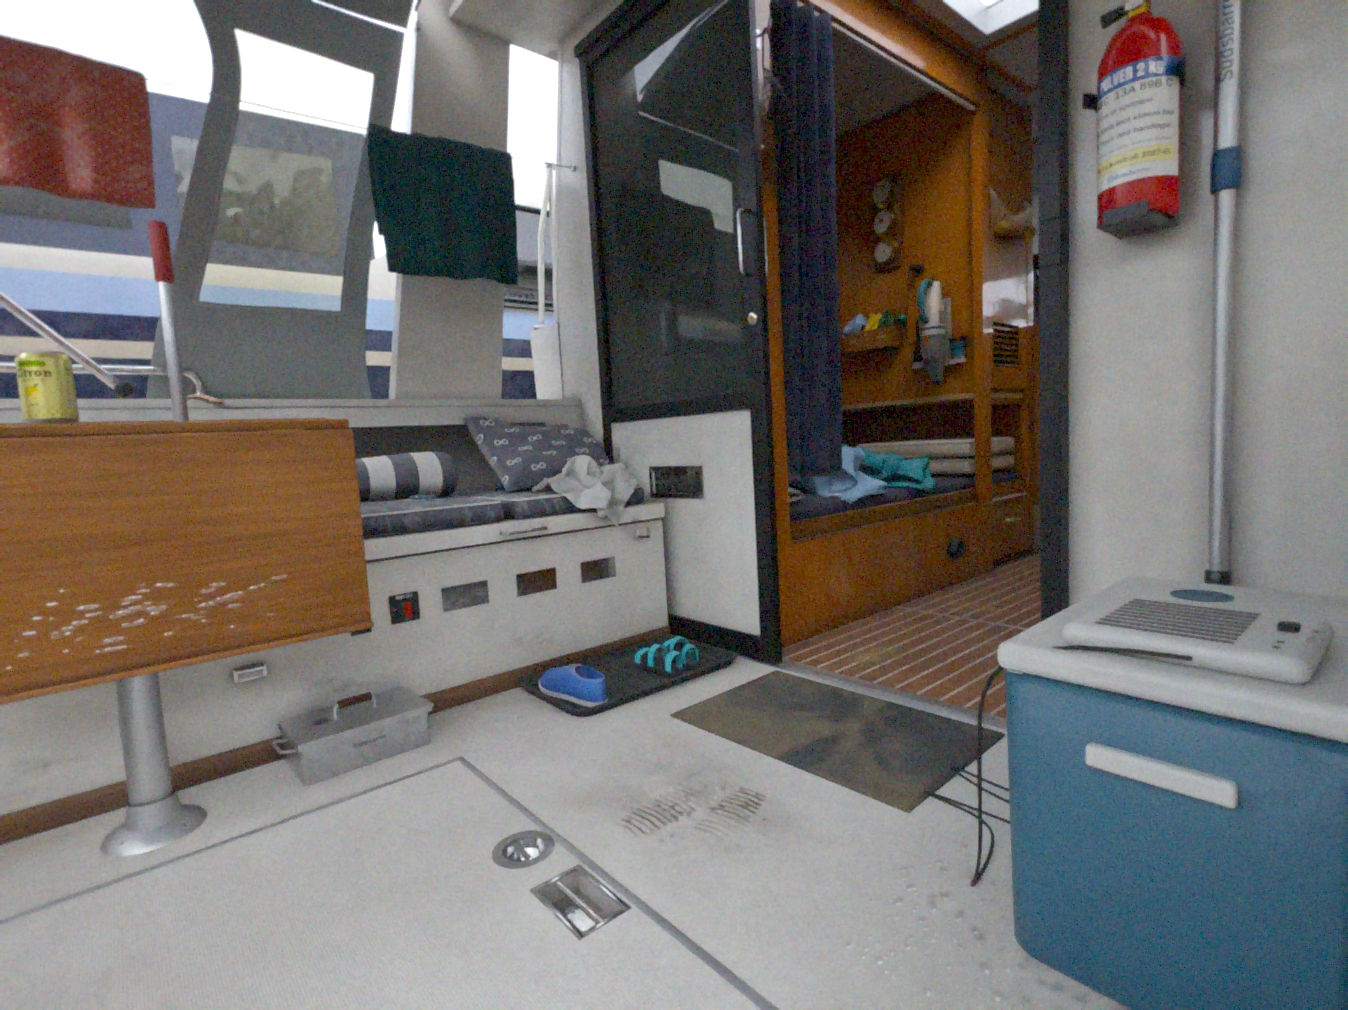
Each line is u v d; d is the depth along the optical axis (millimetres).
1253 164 991
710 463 1916
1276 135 969
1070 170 1173
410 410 2042
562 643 1838
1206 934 627
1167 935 652
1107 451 1174
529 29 2241
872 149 3026
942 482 2704
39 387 1013
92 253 2201
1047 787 724
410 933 866
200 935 884
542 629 1796
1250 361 1016
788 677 1696
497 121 2303
